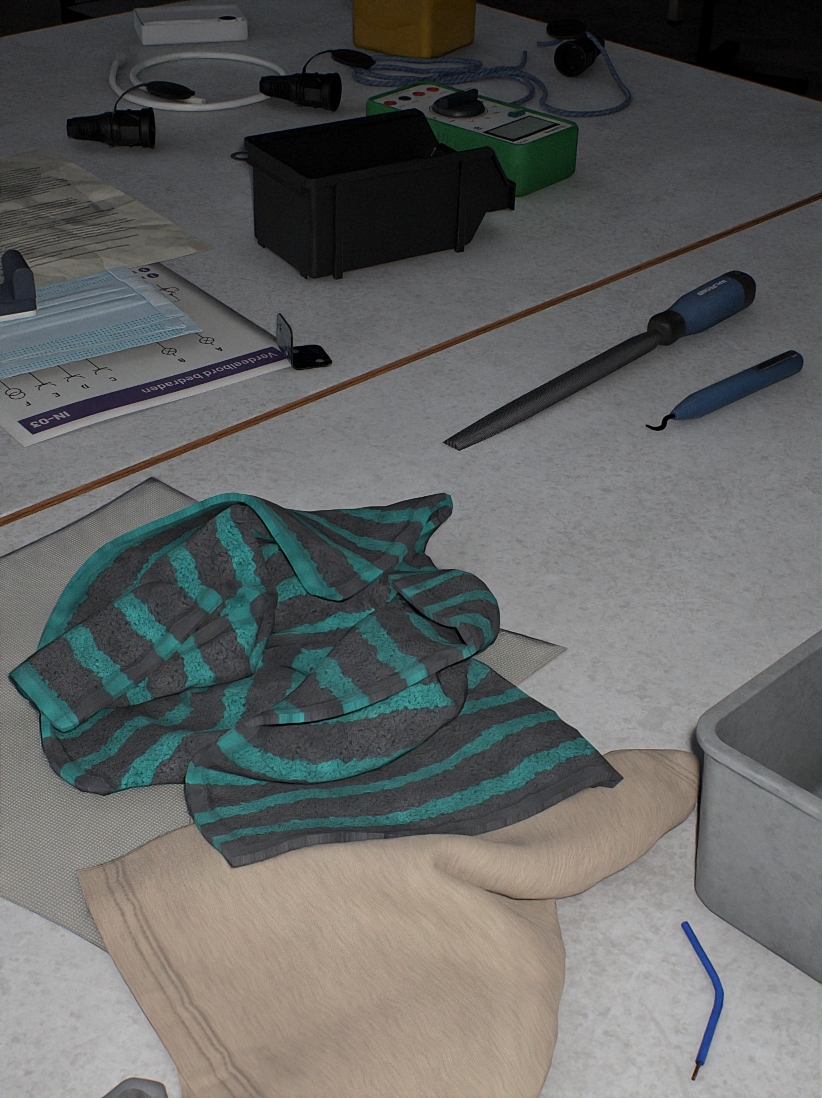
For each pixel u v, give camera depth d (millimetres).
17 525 905
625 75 1660
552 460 982
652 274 1226
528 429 1014
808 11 5230
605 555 894
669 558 893
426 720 707
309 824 664
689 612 850
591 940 653
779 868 621
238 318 1142
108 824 701
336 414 1025
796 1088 593
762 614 850
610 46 1749
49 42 1711
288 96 1533
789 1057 605
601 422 1025
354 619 815
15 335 1068
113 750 728
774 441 1009
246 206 1325
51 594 847
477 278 1212
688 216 1330
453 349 1108
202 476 956
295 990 615
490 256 1248
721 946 651
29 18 4935
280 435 1000
